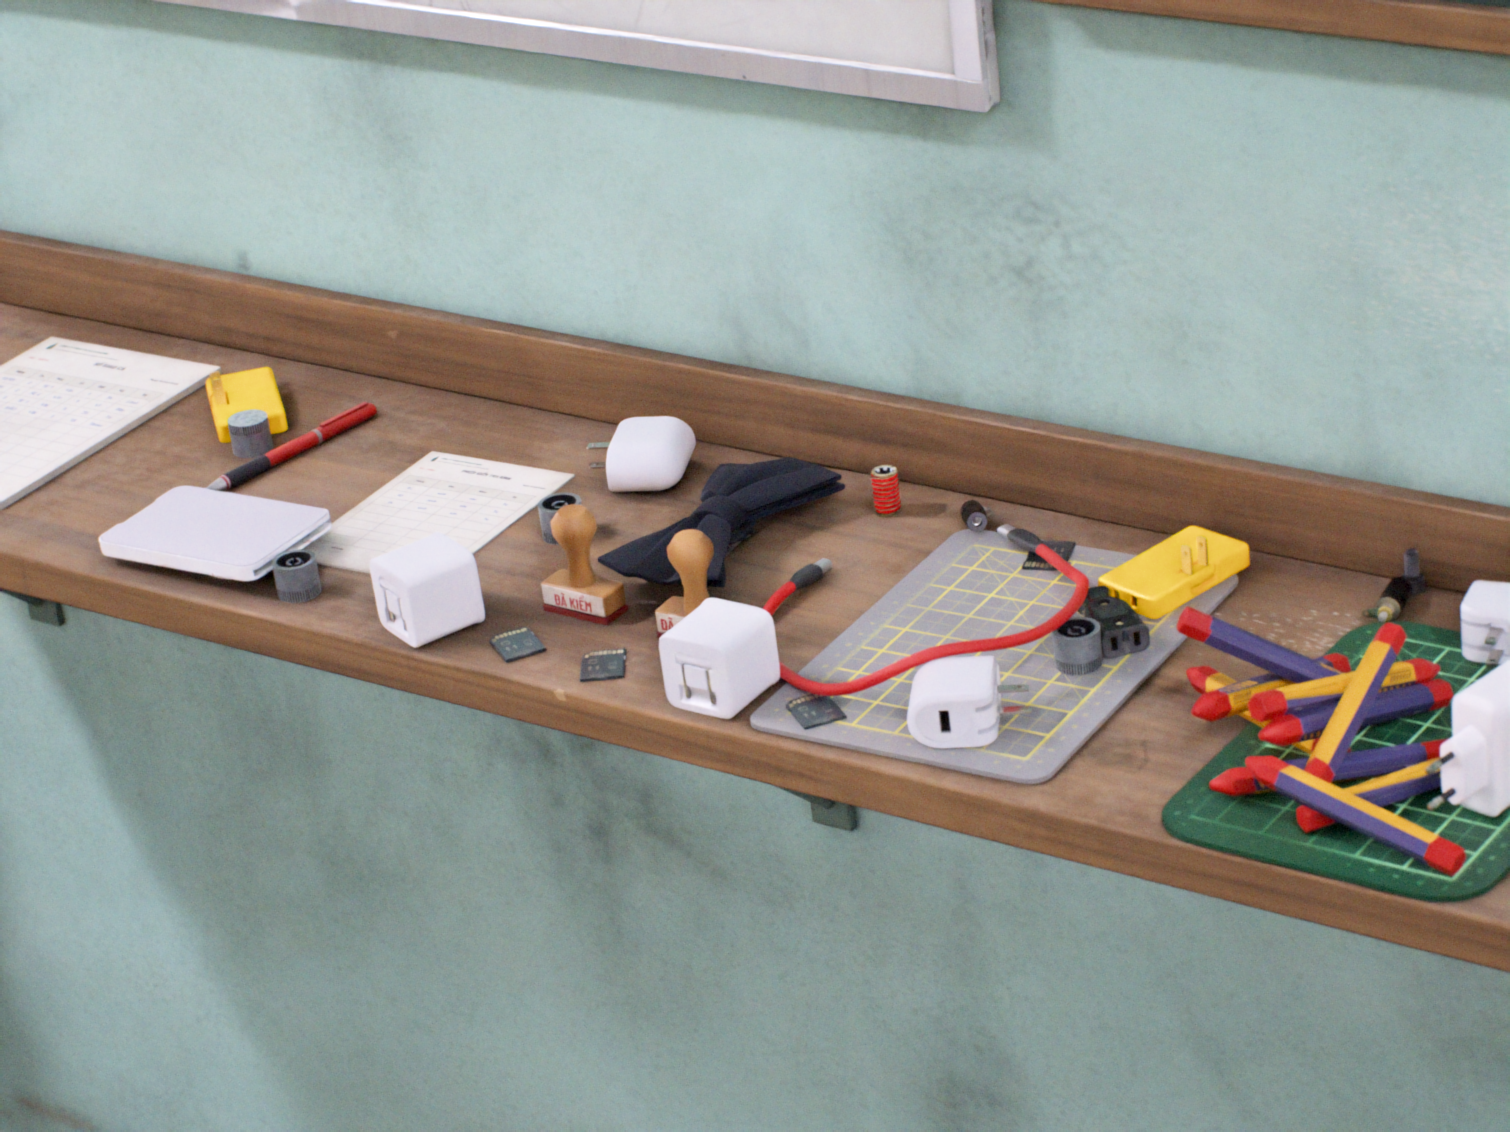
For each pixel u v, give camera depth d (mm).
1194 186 2102
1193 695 2031
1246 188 2083
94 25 2547
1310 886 1867
